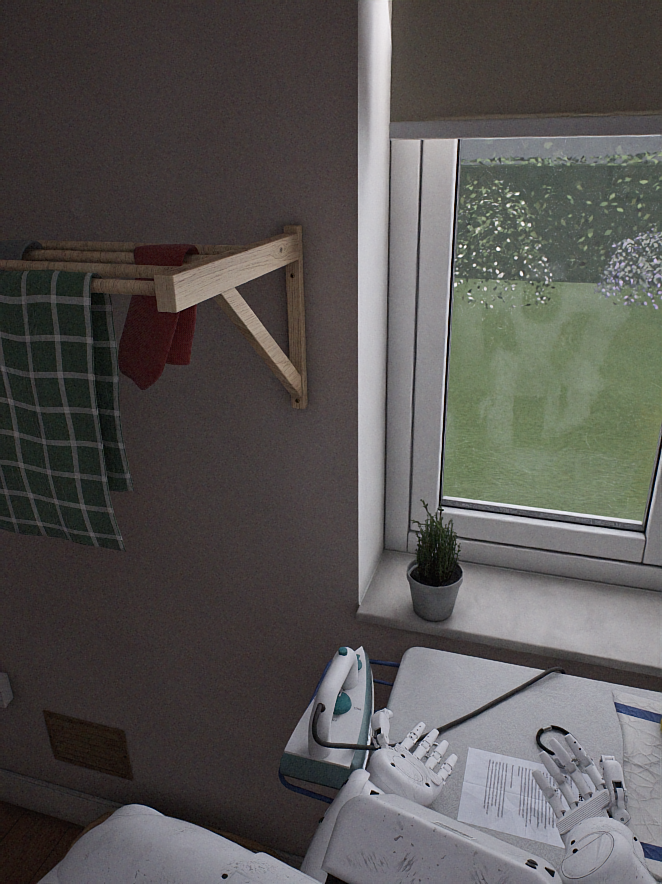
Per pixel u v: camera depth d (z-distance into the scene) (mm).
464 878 357
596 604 1299
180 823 474
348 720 1015
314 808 1580
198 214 1102
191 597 1437
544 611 1282
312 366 1146
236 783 1630
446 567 1246
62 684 1683
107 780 1783
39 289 780
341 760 950
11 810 1924
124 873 436
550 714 1078
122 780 1763
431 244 1210
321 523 1264
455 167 1163
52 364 812
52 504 905
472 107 1003
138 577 1461
